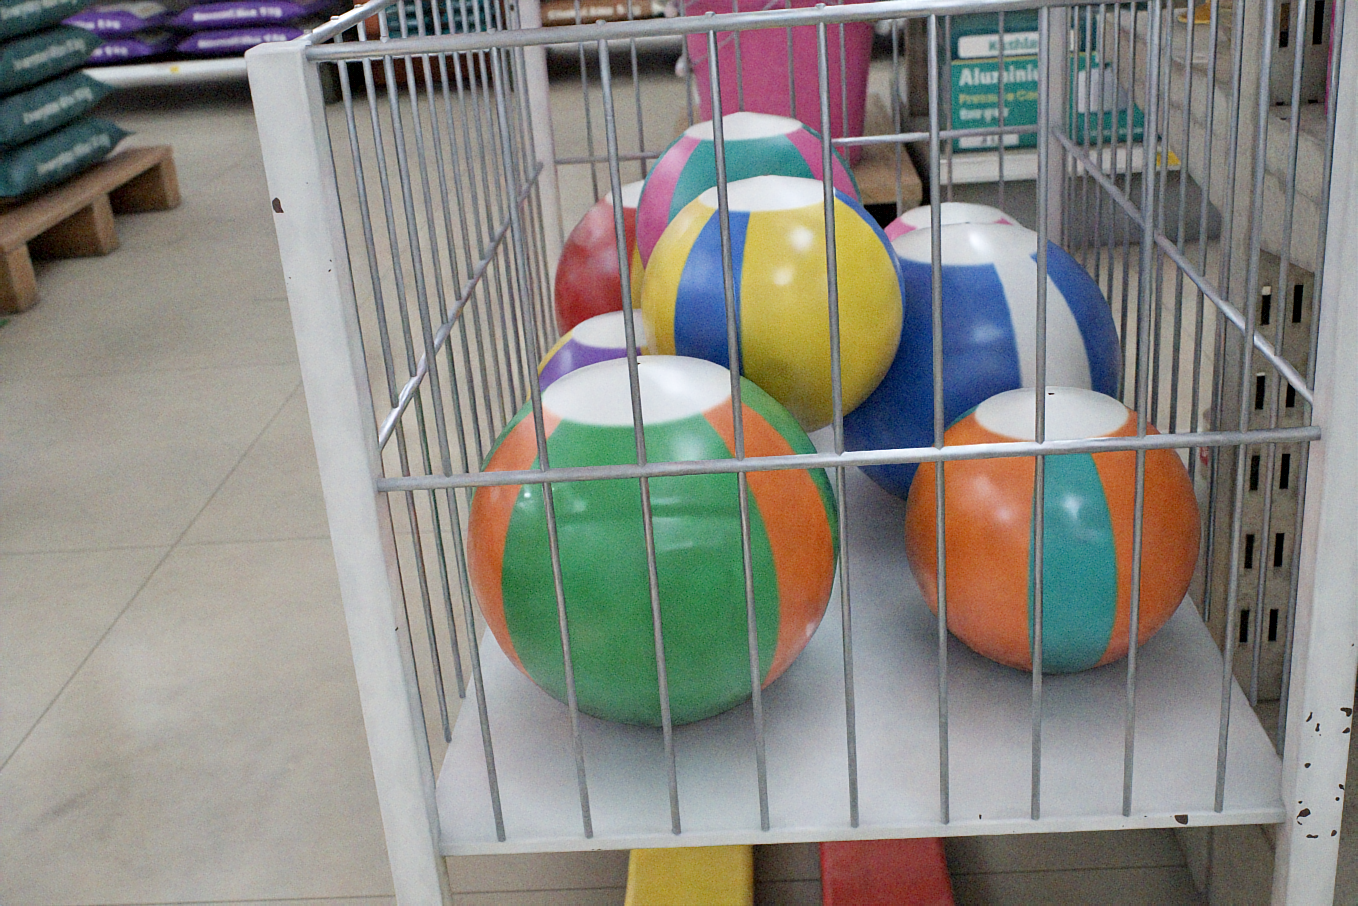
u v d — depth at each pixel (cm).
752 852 105.4
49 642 147.2
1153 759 68.4
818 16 52.7
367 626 61.6
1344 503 58.0
